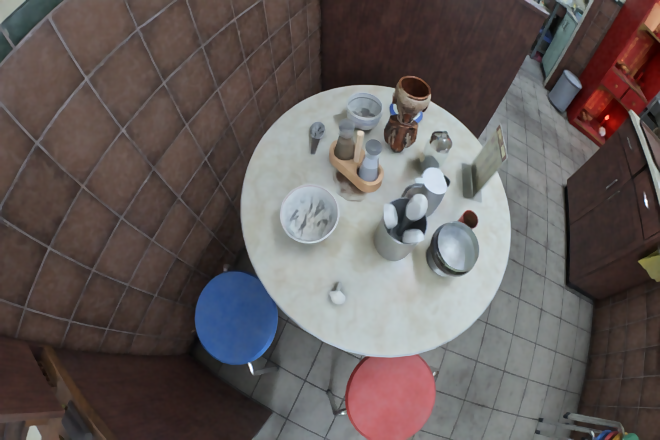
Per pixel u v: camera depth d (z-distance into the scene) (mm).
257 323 778
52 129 303
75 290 448
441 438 937
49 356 335
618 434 395
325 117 738
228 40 676
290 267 561
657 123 1654
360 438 966
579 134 1767
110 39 347
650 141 651
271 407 1030
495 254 562
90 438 272
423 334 497
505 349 1093
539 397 951
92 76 348
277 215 612
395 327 505
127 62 413
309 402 1043
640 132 678
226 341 752
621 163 853
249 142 1041
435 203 548
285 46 978
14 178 246
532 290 1212
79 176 401
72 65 294
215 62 672
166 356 915
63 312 414
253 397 1048
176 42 511
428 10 873
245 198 631
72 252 425
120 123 463
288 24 920
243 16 679
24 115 233
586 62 1483
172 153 664
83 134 379
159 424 467
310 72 1306
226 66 723
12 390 171
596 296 1076
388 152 684
